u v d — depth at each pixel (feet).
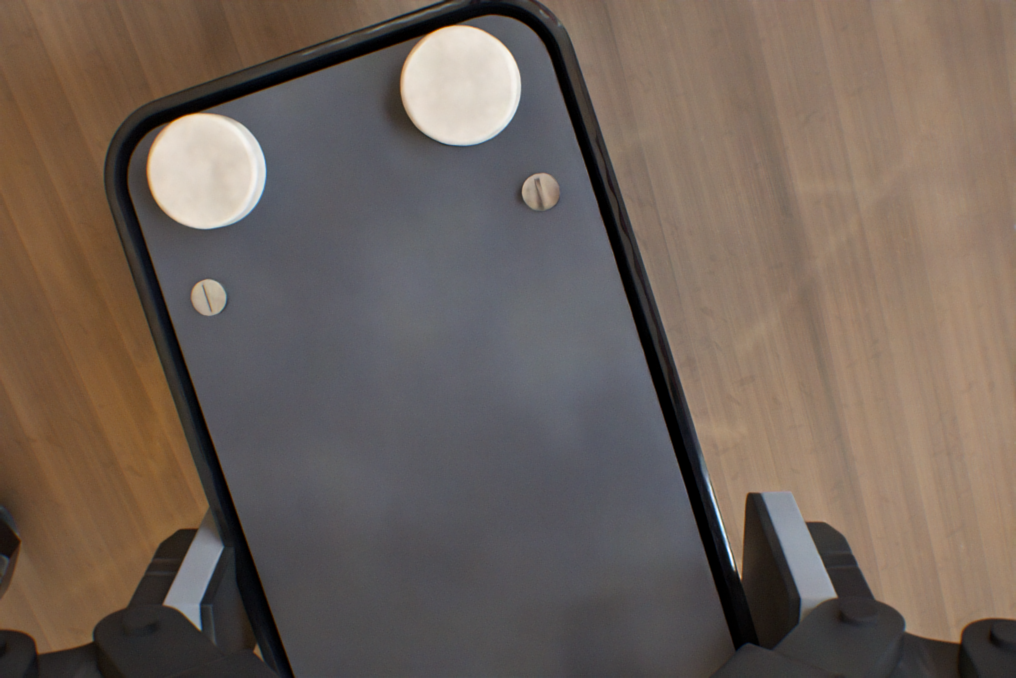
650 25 0.713
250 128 0.638
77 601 0.866
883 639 0.571
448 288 0.637
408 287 0.639
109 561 0.854
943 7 0.705
